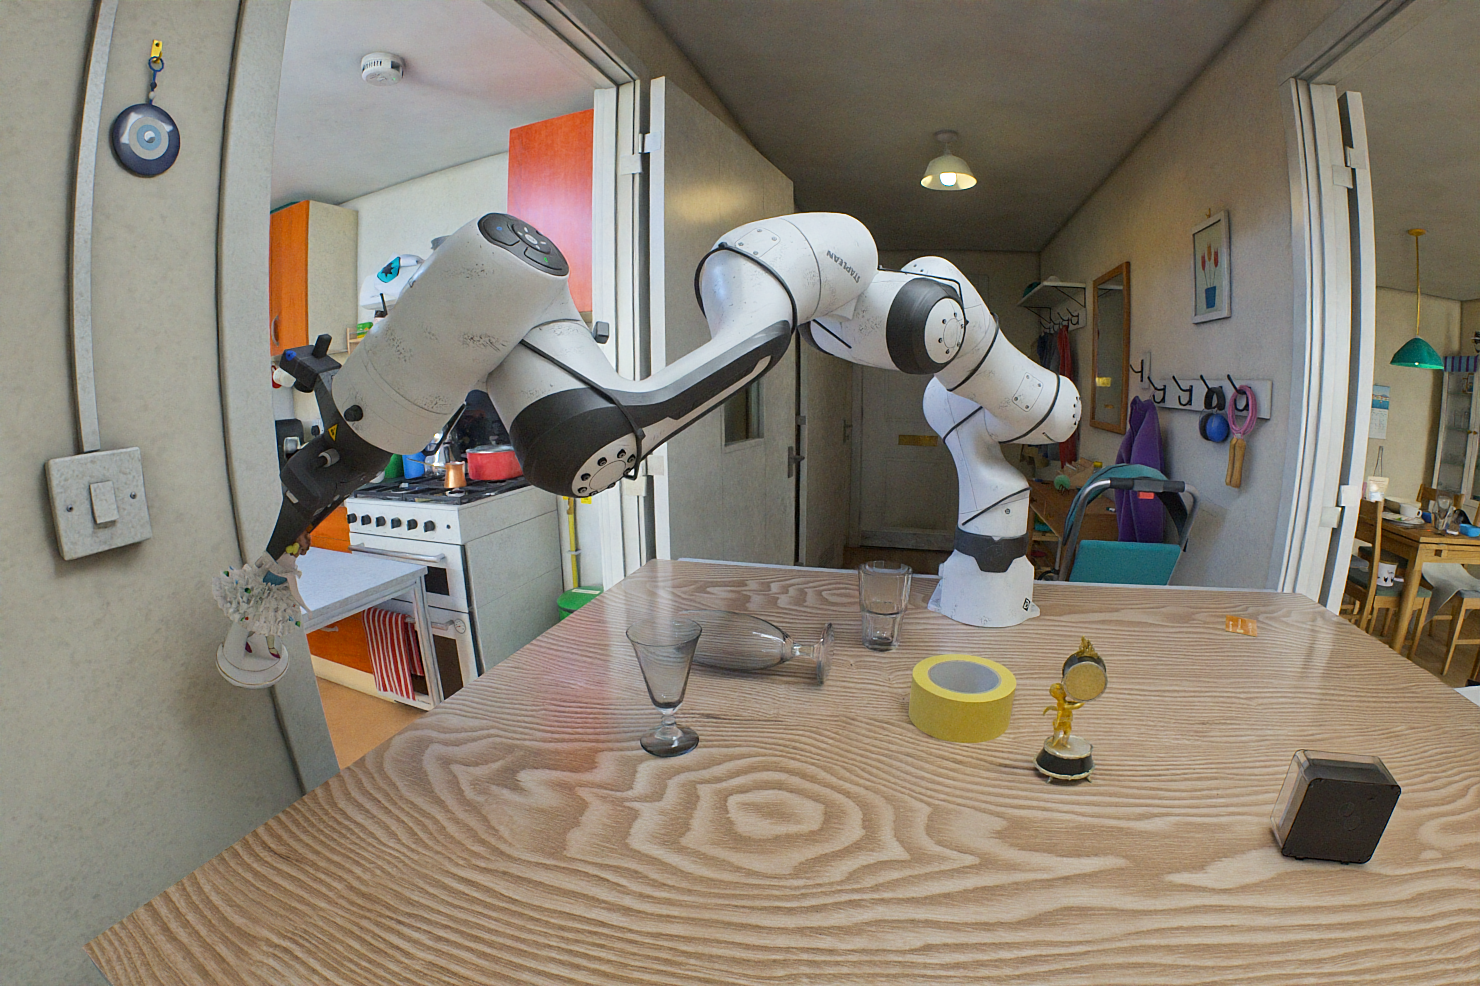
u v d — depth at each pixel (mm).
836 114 1987
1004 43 1382
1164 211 1740
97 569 377
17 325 293
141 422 415
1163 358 1865
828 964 328
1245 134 1133
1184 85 1389
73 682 348
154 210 394
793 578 1136
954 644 822
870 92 1791
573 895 388
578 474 412
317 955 296
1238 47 1062
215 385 488
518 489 2182
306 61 1272
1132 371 2196
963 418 872
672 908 380
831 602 1006
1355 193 885
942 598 938
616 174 1344
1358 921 257
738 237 519
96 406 370
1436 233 1855
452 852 419
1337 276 932
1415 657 2088
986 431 860
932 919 359
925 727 603
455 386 388
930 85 1701
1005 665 747
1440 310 2904
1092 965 296
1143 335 2054
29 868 278
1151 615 873
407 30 1248
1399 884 270
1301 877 314
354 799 467
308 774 585
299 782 580
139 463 400
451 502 1976
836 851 437
